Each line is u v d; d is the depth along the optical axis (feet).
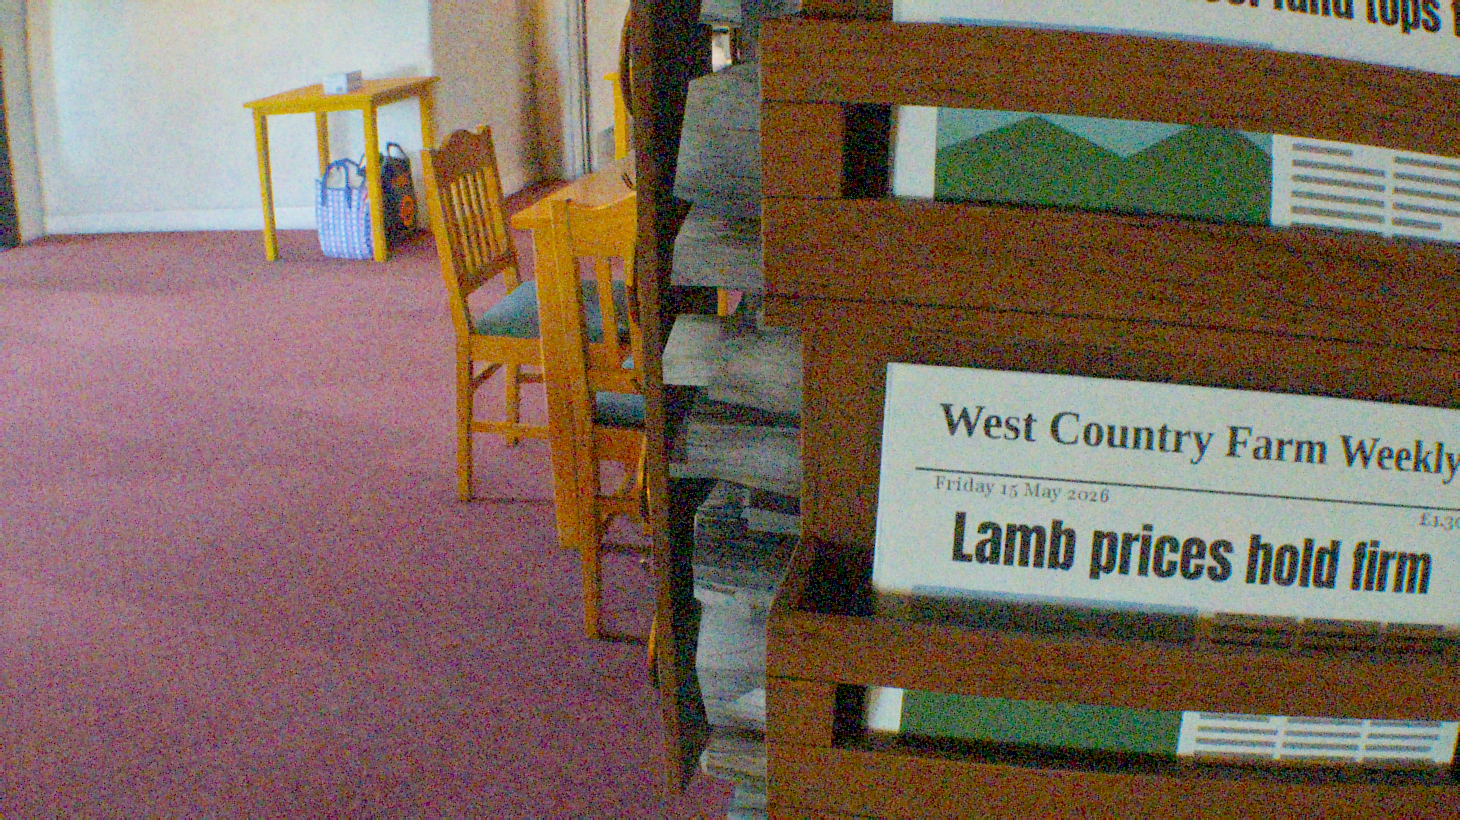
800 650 1.663
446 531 8.909
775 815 1.789
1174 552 1.641
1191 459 1.625
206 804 5.860
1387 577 1.567
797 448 1.900
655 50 1.974
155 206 19.549
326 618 7.727
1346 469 1.571
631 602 7.949
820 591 1.896
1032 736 1.711
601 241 6.504
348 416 11.104
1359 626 1.582
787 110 1.389
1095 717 1.687
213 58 18.189
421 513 9.190
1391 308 1.291
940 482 1.711
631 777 6.244
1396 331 1.300
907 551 1.731
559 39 20.722
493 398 11.458
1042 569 1.688
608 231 6.462
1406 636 1.565
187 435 10.736
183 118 18.749
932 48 1.321
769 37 1.360
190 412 11.299
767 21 1.355
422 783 6.156
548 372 8.114
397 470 9.942
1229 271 1.330
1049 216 1.362
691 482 2.423
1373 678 1.471
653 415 2.212
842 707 1.984
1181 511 1.634
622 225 6.422
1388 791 1.529
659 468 2.250
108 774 6.014
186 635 7.459
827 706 1.689
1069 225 1.360
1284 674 1.502
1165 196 1.381
